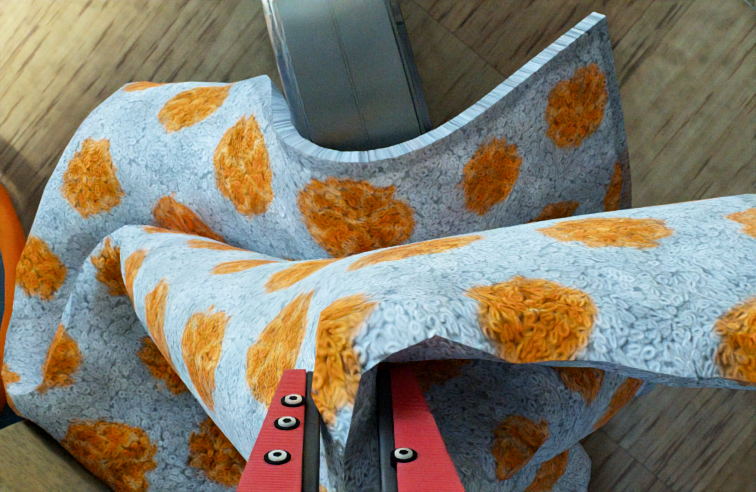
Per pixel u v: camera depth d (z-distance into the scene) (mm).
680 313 214
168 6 428
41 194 427
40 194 427
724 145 427
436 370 262
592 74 356
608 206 389
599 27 351
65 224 394
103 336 382
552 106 350
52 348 379
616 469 426
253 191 351
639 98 427
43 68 428
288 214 345
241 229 360
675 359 210
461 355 208
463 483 228
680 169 427
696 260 226
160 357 389
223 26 427
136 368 386
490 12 427
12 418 412
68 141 427
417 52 427
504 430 247
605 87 361
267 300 266
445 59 427
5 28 428
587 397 274
